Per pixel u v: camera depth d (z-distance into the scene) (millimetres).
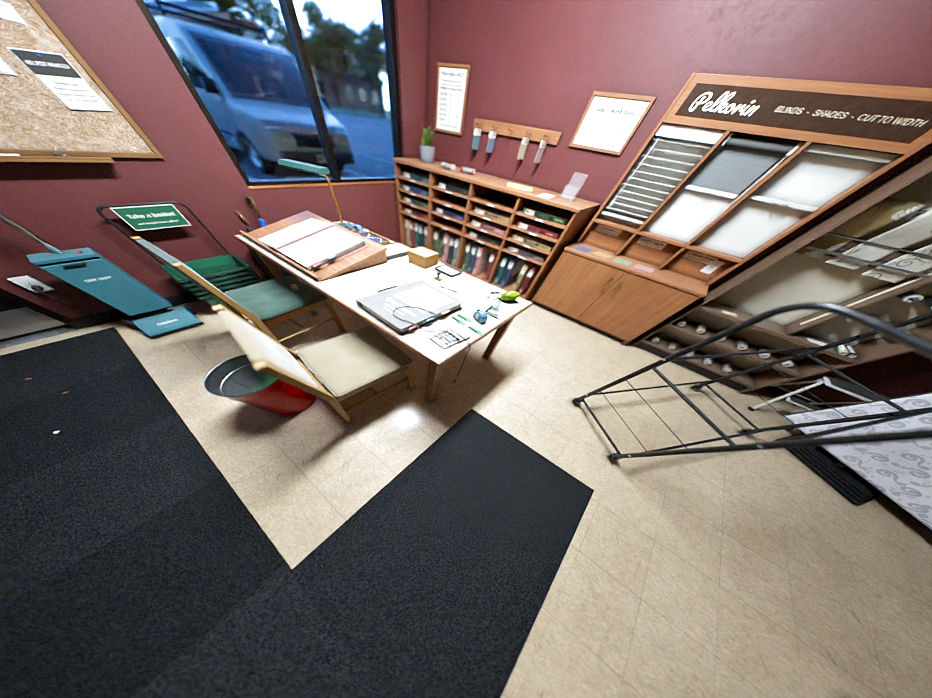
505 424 1482
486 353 1797
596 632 900
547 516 1149
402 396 1533
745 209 1402
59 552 872
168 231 1548
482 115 1870
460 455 1306
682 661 876
